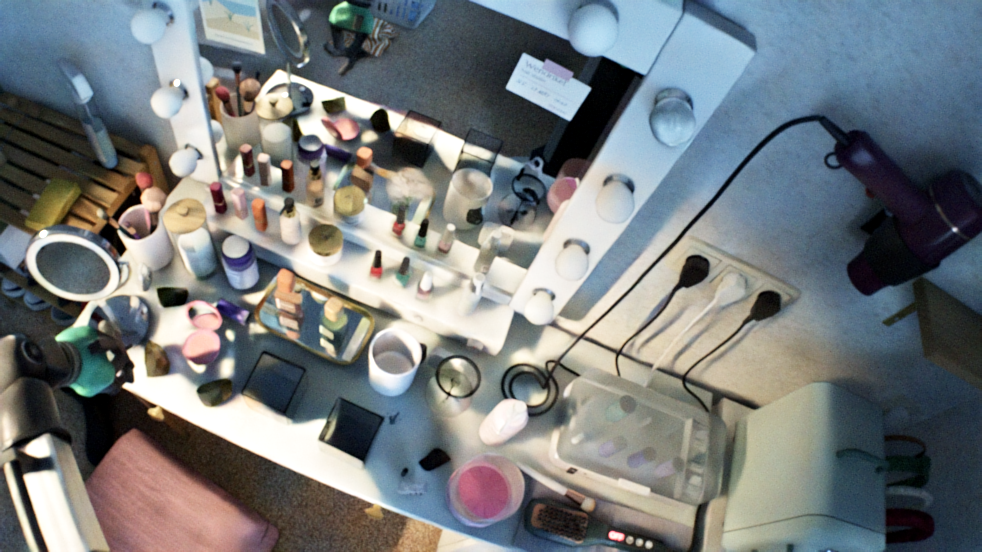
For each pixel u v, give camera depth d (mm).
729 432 1046
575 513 865
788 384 1019
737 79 503
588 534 852
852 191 616
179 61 702
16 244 966
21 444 430
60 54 830
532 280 900
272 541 1207
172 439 1435
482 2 520
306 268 936
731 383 1080
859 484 742
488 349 977
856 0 433
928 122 500
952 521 796
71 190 852
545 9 508
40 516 407
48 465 431
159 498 980
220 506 1013
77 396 1249
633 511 915
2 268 1164
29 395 455
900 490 796
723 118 604
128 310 831
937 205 498
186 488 1005
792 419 852
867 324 802
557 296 916
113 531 915
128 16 717
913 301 724
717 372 1062
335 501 1488
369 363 852
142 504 959
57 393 1384
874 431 801
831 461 749
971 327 661
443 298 965
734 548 863
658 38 496
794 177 634
